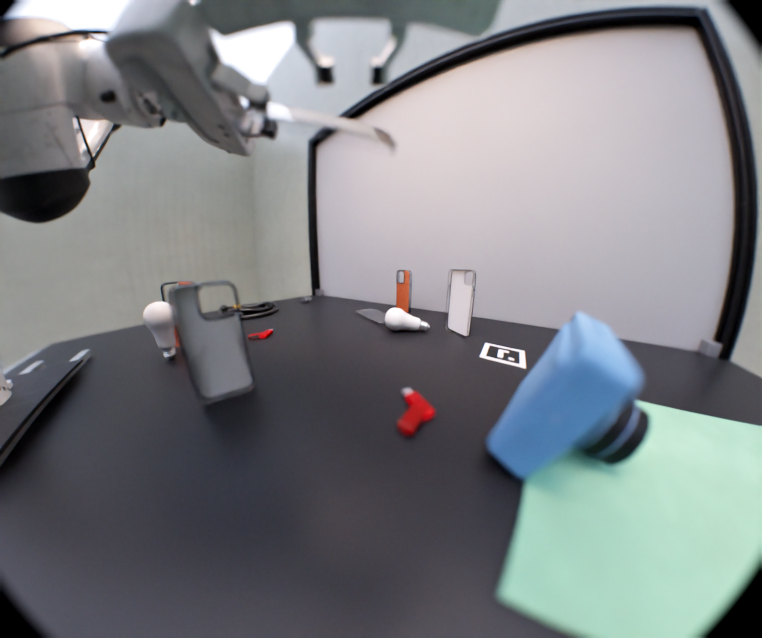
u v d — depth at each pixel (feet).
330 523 0.287
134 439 0.358
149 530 0.166
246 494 0.321
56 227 1.839
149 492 0.240
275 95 4.496
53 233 1.800
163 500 0.239
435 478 0.386
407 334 1.426
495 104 1.275
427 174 1.910
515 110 1.188
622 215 0.886
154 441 0.381
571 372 0.251
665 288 0.733
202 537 0.201
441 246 1.991
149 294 4.252
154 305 0.794
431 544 0.241
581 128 0.899
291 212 4.643
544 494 0.277
